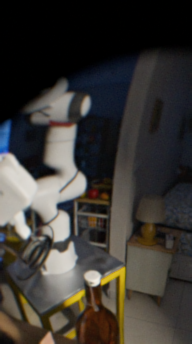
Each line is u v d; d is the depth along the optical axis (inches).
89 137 161.76
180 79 54.64
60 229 28.79
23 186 7.88
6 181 7.00
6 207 8.15
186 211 78.17
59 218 27.63
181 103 72.81
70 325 63.76
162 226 79.69
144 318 72.73
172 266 86.50
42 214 25.62
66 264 32.75
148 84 34.45
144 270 68.96
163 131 64.29
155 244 65.16
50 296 28.47
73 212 127.59
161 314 75.59
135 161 49.30
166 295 83.35
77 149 168.27
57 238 29.29
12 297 65.40
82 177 27.43
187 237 78.55
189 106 93.00
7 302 63.02
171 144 84.97
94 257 37.59
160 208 57.36
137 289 73.78
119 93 136.12
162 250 63.69
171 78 45.59
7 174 6.81
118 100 141.32
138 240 64.02
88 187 175.88
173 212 76.07
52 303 27.61
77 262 35.62
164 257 65.48
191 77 68.42
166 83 44.15
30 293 27.90
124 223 59.24
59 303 28.37
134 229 69.74
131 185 53.29
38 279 30.48
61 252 30.96
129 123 41.69
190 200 88.96
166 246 63.87
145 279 70.99
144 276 70.32
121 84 129.26
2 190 7.28
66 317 65.67
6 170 6.74
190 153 174.72
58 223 27.96
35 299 27.32
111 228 60.46
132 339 65.39
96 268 35.33
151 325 71.08
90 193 55.67
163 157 78.76
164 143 72.15
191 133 162.29
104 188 59.60
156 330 69.93
